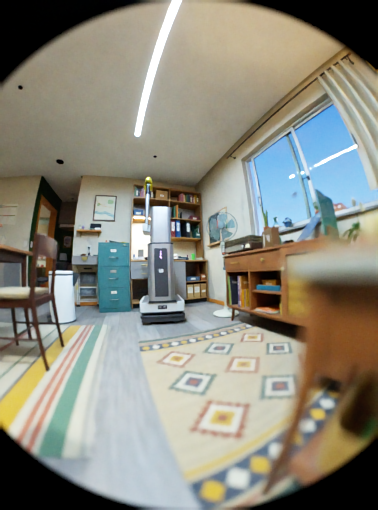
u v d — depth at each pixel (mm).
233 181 2291
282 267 1086
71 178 2595
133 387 625
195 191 3576
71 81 865
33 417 277
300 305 938
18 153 1496
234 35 642
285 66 854
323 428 196
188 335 1342
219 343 1146
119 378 684
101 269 2135
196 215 3424
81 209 2576
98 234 2675
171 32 624
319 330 160
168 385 657
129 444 305
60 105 1089
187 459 267
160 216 1792
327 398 401
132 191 3008
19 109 872
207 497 144
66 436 263
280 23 451
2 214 1864
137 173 2844
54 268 954
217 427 393
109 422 385
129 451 278
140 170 2758
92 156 2137
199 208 3289
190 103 1440
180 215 3188
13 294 568
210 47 776
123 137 1877
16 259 824
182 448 308
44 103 971
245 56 835
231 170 2322
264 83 1104
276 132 1503
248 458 251
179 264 2776
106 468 199
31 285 633
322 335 158
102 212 2728
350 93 607
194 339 1250
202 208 3252
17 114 916
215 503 126
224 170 2497
